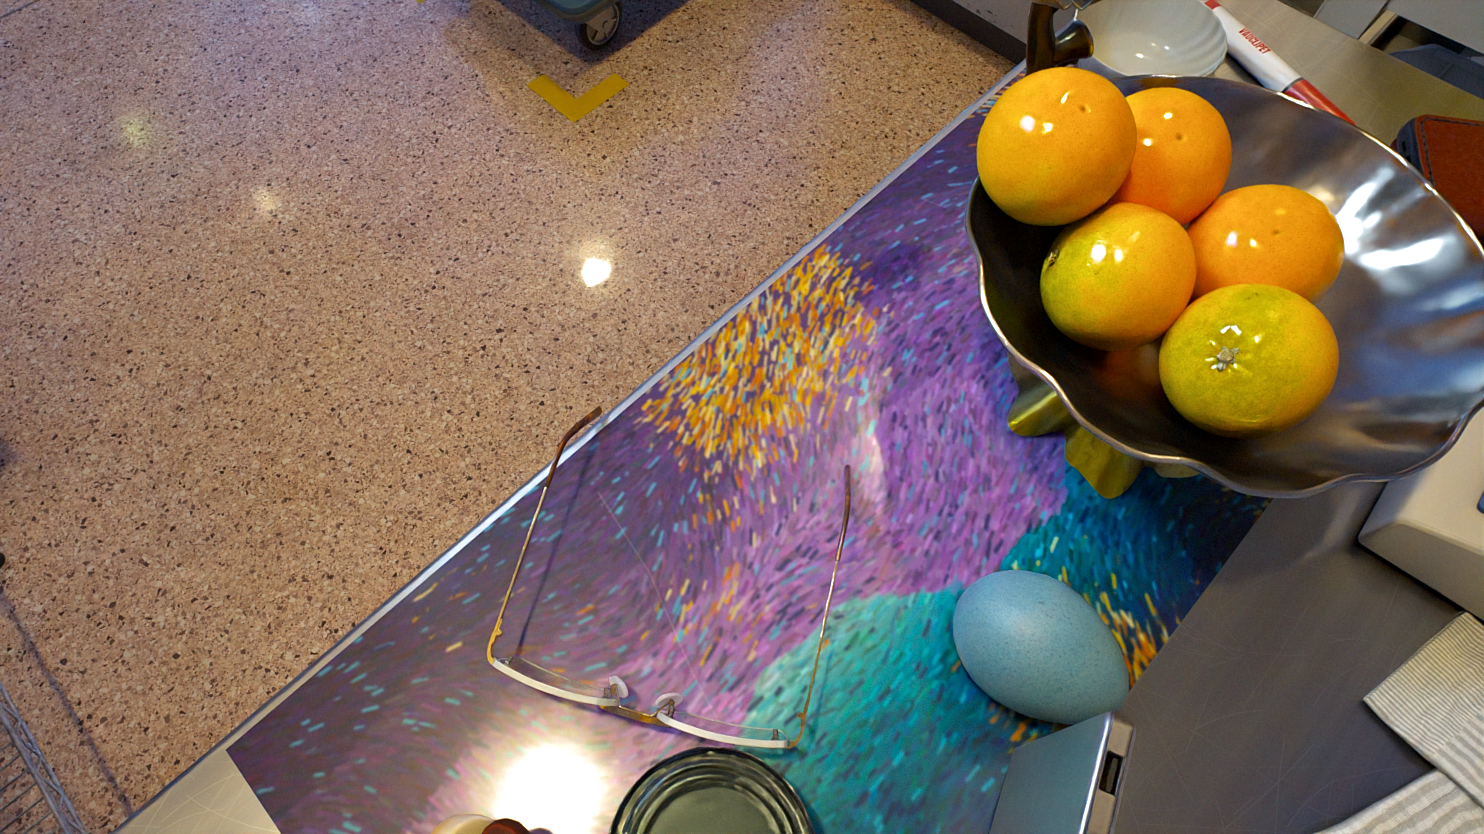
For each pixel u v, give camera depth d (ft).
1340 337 1.284
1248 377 1.079
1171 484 1.438
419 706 1.287
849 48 6.225
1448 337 1.185
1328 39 1.943
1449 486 1.301
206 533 4.554
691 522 1.418
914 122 5.876
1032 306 1.319
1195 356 1.122
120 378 5.006
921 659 1.310
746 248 5.390
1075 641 1.131
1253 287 1.118
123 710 4.138
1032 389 1.491
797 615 1.344
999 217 1.322
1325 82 1.881
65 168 5.773
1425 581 1.338
